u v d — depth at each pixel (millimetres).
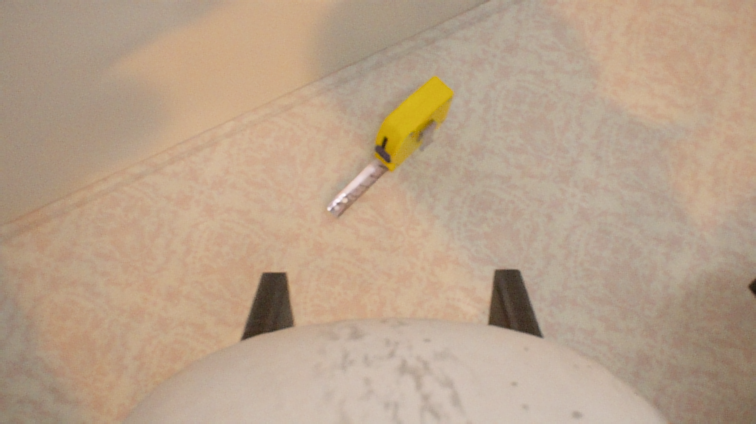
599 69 391
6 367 365
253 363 56
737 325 356
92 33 250
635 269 364
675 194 373
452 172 380
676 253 366
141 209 382
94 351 365
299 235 375
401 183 380
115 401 359
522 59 394
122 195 384
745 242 366
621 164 378
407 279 368
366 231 374
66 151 332
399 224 375
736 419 345
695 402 348
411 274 368
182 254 375
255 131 390
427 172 381
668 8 398
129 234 379
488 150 382
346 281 368
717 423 345
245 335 77
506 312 82
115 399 359
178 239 377
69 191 381
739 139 379
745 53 390
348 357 53
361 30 358
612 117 384
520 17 400
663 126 382
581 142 381
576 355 61
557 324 359
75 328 368
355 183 375
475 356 54
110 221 381
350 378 51
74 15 235
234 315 367
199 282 371
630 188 374
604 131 382
